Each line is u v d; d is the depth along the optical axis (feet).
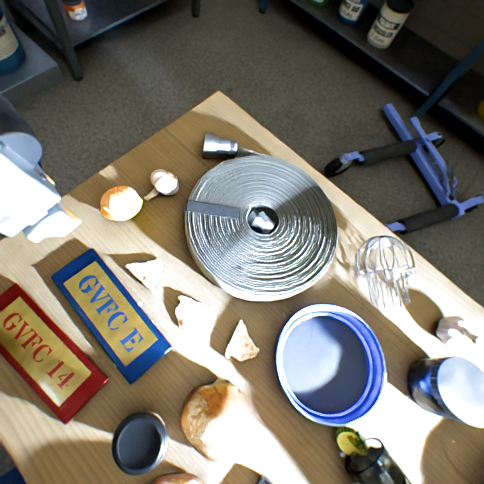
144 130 5.462
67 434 1.540
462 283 5.065
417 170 5.857
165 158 2.218
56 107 5.428
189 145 2.286
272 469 1.586
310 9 6.410
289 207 2.015
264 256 1.862
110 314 1.737
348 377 1.786
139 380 1.670
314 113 6.093
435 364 1.680
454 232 5.426
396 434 1.716
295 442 1.644
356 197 5.457
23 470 1.479
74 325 1.734
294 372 1.765
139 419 1.303
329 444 1.659
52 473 1.482
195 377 1.707
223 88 6.058
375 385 1.750
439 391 1.583
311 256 1.897
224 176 2.055
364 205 5.413
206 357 1.752
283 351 1.804
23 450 1.502
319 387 1.747
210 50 6.415
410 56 6.220
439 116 6.496
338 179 5.559
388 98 6.509
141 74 5.945
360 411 1.685
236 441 1.489
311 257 1.897
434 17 6.382
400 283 2.066
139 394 1.644
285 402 1.713
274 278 1.825
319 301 1.953
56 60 5.836
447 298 2.065
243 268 1.827
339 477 1.608
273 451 1.617
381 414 1.746
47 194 0.762
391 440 1.702
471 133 6.420
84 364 1.632
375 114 6.282
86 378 1.609
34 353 1.618
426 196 5.650
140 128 5.468
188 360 1.736
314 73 6.523
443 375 1.616
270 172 2.101
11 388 1.585
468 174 5.980
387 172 5.751
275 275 1.835
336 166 5.212
